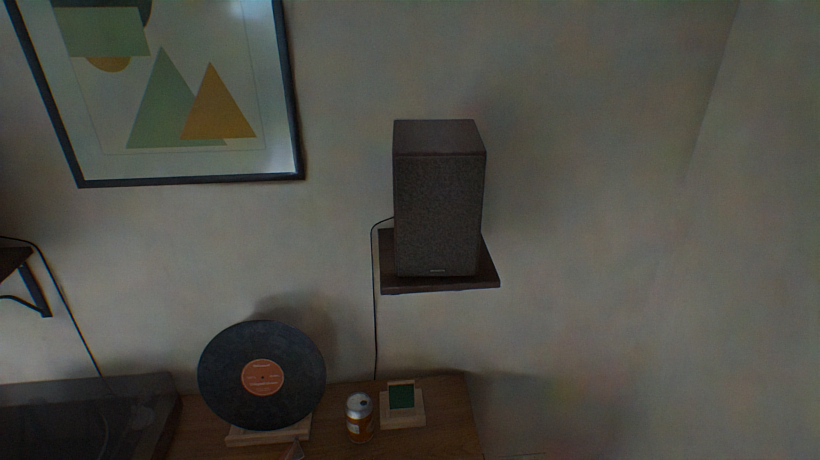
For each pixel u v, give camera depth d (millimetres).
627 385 1465
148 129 944
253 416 1164
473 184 842
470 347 1347
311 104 963
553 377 1446
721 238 1031
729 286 1014
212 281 1148
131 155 966
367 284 1200
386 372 1362
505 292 1260
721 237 1031
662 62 995
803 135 822
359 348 1305
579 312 1324
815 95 796
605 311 1332
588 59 975
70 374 1245
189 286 1148
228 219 1071
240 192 1041
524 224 1160
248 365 1129
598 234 1198
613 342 1397
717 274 1049
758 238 930
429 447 1155
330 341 1282
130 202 1027
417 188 842
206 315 1196
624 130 1063
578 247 1211
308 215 1087
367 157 1032
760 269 929
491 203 1121
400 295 1229
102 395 1293
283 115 958
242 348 1117
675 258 1195
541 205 1138
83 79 886
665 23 955
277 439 1158
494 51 948
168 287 1144
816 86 793
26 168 967
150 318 1183
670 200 1169
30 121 923
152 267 1112
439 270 932
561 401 1506
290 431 1158
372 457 1132
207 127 954
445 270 932
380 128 1002
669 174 1132
